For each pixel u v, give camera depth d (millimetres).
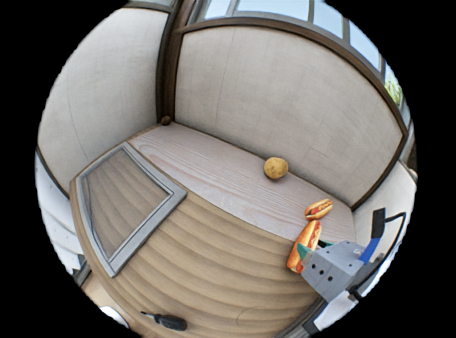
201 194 268
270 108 342
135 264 101
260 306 79
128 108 356
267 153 447
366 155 194
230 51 262
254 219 241
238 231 214
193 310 64
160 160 322
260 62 255
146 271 101
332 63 125
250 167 384
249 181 333
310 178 401
